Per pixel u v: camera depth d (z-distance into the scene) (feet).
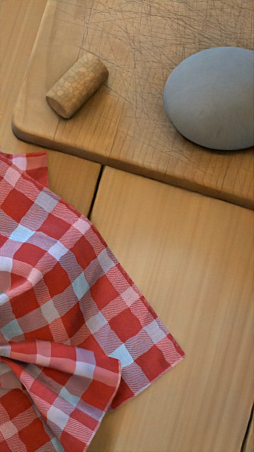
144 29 2.371
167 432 2.228
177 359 2.264
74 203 2.358
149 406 2.243
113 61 2.352
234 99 2.190
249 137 2.233
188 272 2.316
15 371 2.186
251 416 2.253
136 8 2.384
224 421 2.232
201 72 2.206
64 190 2.366
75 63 2.298
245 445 2.224
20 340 2.233
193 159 2.293
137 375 2.257
